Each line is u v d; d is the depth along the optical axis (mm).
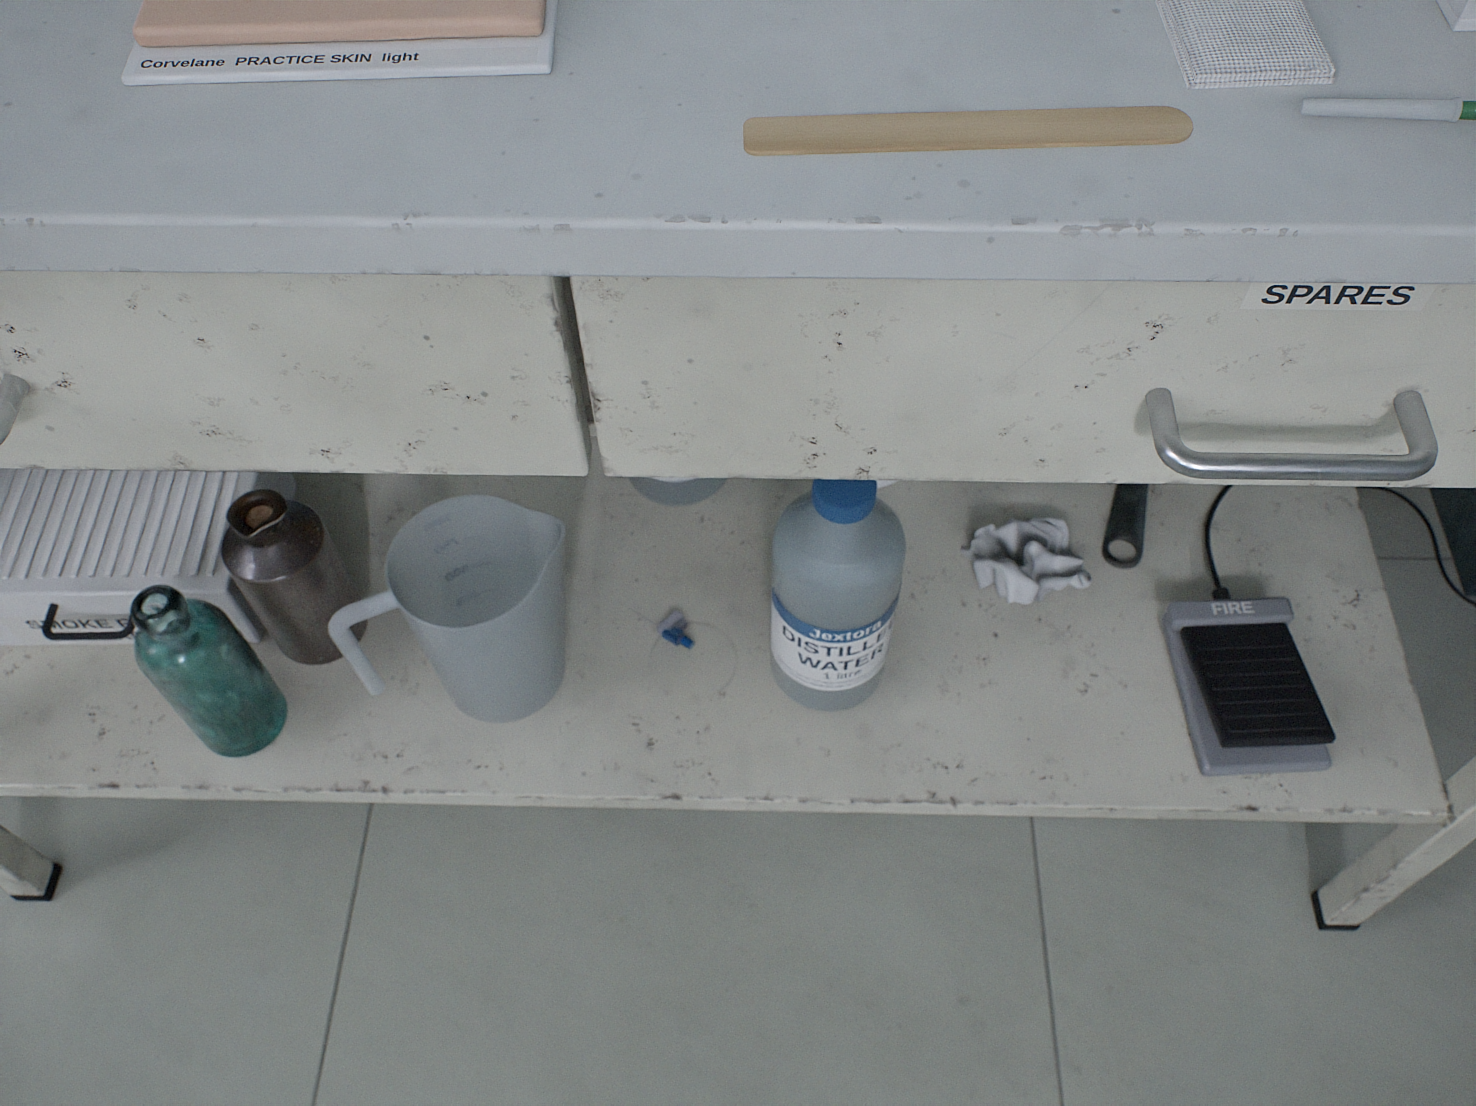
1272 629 912
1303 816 872
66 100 434
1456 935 1066
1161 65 436
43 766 897
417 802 895
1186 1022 1031
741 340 470
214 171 413
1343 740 894
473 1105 1004
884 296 449
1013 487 1018
